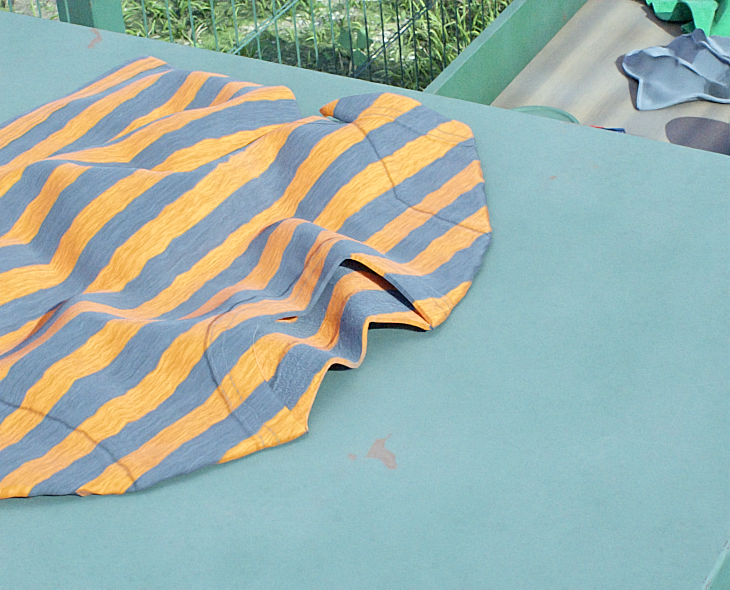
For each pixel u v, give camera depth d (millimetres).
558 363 839
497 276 896
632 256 900
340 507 775
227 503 783
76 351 841
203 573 750
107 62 1098
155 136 966
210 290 894
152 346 838
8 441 818
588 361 838
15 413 829
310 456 802
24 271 902
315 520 770
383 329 870
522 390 826
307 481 790
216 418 819
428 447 801
